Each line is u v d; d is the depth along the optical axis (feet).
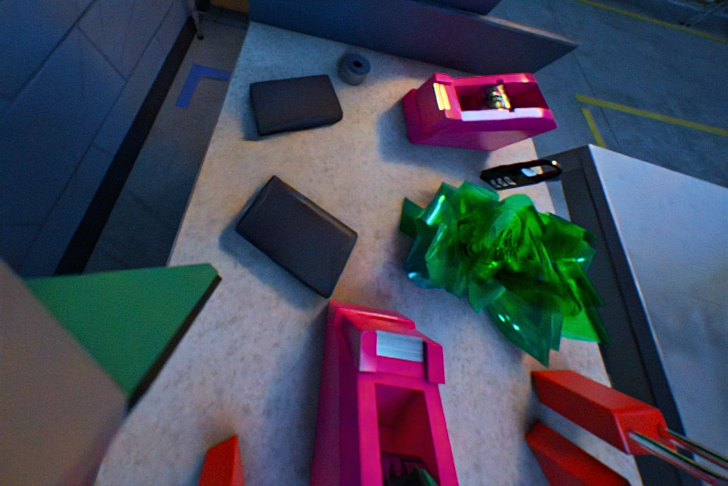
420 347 0.426
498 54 0.879
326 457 0.399
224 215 0.609
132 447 0.425
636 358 0.836
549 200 0.793
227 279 0.553
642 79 4.794
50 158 1.592
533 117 0.640
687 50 5.621
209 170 0.650
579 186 1.137
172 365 0.477
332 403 0.423
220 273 0.555
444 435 0.371
